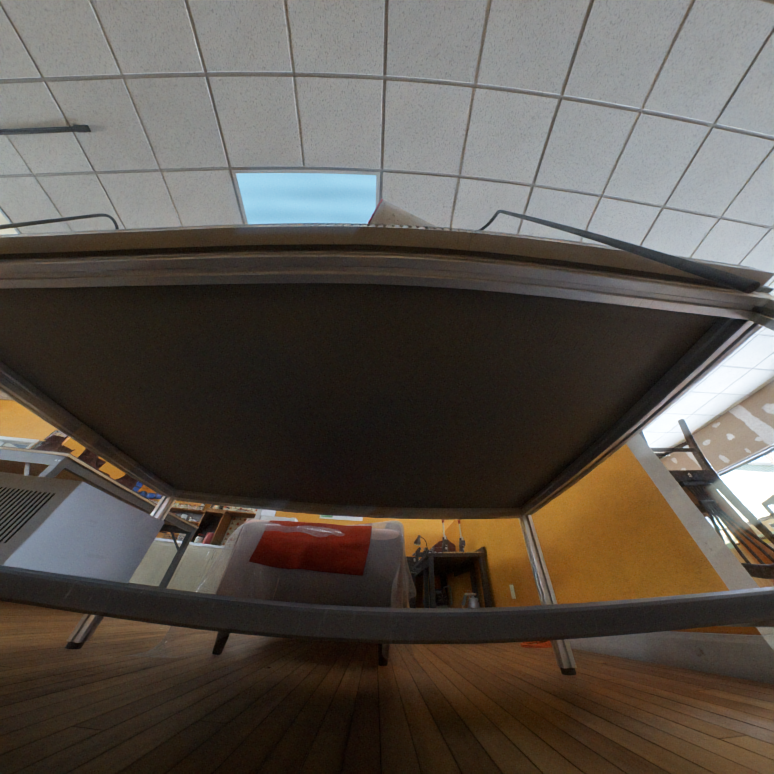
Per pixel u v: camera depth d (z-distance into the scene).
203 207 2.083
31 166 1.781
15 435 3.685
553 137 1.689
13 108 1.519
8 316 0.484
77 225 2.139
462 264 0.372
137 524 0.537
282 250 0.394
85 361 0.584
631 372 0.576
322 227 0.364
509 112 1.599
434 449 0.834
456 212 2.128
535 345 0.531
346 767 0.310
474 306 0.472
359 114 1.634
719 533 1.040
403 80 1.498
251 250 0.397
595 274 0.377
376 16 1.277
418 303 0.472
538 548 1.096
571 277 0.376
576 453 0.857
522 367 0.577
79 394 0.684
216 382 0.632
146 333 0.521
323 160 1.850
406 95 1.553
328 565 1.166
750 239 2.089
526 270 0.373
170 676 0.613
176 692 0.516
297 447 0.849
